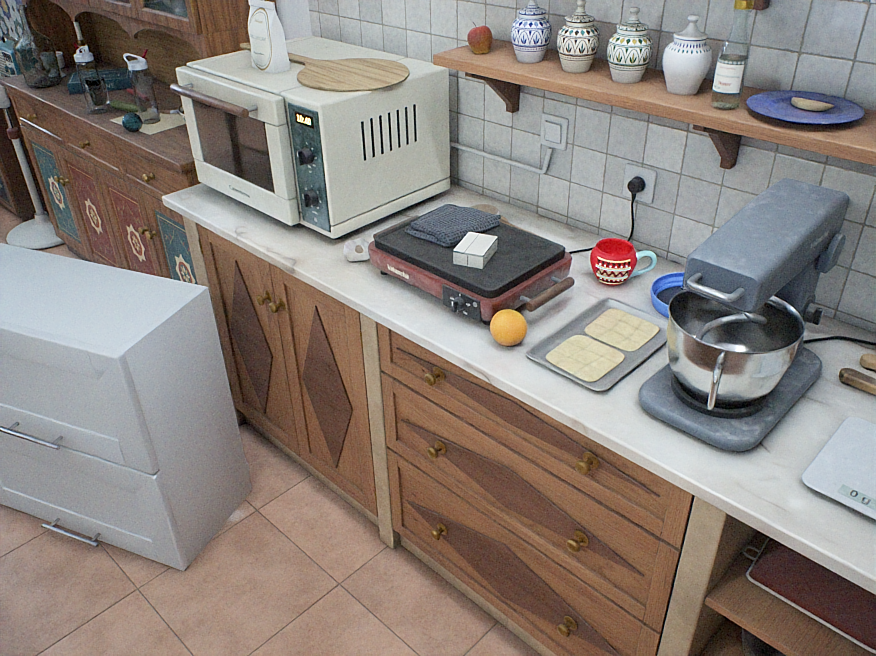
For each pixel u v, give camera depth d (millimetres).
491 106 2048
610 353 1513
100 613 2070
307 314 2024
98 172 3064
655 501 1381
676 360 1297
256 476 2496
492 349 1546
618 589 1555
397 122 1937
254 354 2361
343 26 2338
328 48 2193
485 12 1934
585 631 1701
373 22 2237
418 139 2016
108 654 1963
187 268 2839
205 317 2042
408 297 1727
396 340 1770
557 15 1789
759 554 1450
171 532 2087
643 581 1497
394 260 1725
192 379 2041
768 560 1428
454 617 2032
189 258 2787
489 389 1595
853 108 1364
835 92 1432
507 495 1698
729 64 1371
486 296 1572
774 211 1255
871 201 1467
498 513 1750
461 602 2071
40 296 2004
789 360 1237
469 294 1588
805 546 1119
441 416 1752
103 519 2212
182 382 2004
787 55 1466
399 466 1993
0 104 3659
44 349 1856
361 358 1902
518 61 1747
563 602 1717
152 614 2062
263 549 2240
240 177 2074
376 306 1697
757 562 1427
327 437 2235
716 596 1390
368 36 2277
